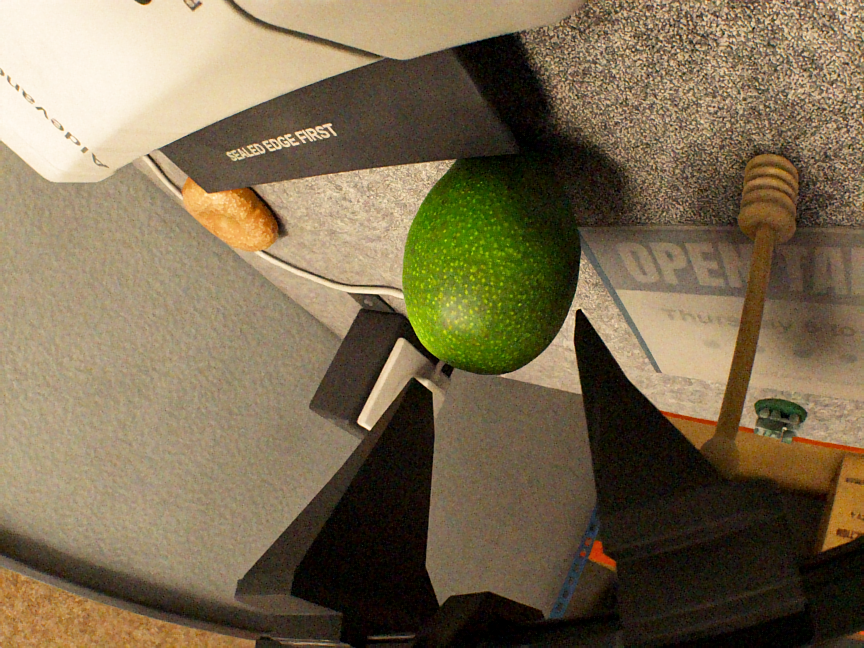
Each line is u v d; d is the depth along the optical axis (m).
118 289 0.463
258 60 0.112
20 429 0.391
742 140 0.158
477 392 0.930
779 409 0.305
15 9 0.111
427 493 0.159
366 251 0.389
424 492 0.158
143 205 0.473
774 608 0.060
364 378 0.454
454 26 0.091
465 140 0.177
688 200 0.198
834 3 0.099
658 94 0.161
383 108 0.179
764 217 0.150
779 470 1.363
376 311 0.494
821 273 0.188
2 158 0.354
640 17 0.138
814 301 0.205
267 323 0.602
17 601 0.366
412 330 0.485
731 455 0.123
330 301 0.546
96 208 0.435
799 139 0.144
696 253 0.222
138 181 0.465
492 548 1.035
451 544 0.925
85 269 0.435
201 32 0.097
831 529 0.990
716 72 0.141
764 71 0.131
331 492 0.137
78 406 0.438
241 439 0.588
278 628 0.128
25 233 0.383
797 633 0.069
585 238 0.253
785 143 0.149
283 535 0.131
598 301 0.304
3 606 0.352
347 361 0.477
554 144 0.207
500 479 1.022
